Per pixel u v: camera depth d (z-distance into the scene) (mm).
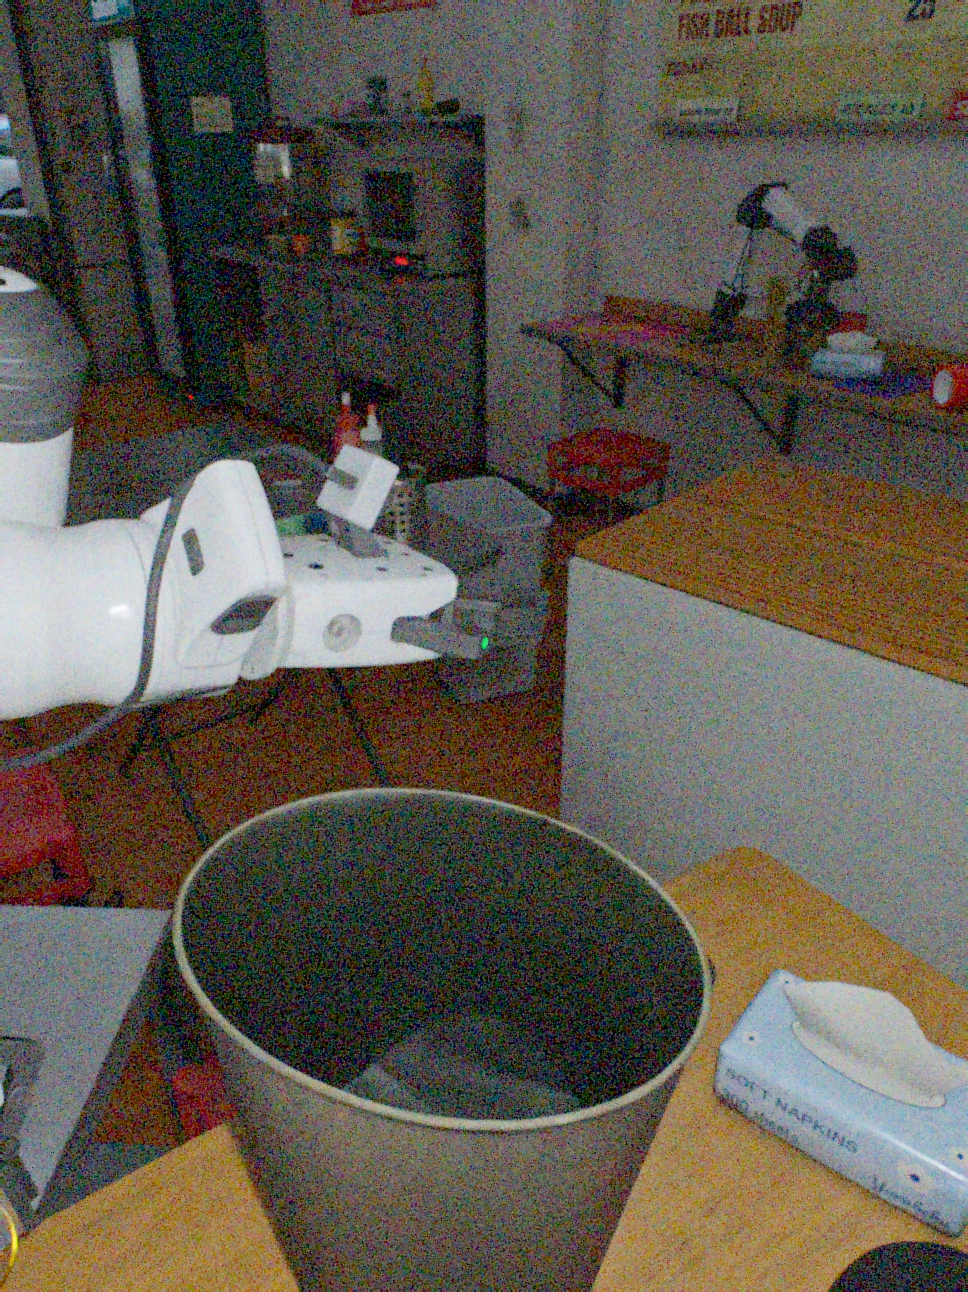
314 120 4295
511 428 3947
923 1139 626
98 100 5369
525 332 3324
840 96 2618
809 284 2631
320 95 4574
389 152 4286
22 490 447
